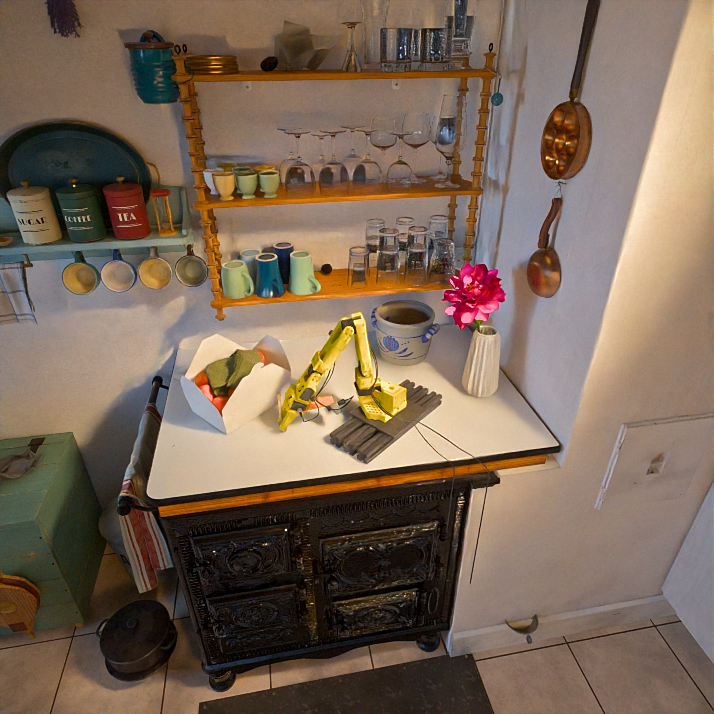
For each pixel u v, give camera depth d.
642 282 0.998
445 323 1.736
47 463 1.543
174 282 1.496
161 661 1.487
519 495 1.259
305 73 1.133
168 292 1.508
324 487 1.154
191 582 1.222
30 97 1.209
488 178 1.476
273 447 1.211
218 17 1.194
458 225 1.565
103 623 1.522
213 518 1.126
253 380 1.228
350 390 1.407
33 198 1.198
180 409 1.338
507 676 1.521
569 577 1.488
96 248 1.272
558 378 1.209
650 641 1.608
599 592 1.560
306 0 1.208
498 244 1.454
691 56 0.796
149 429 1.419
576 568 1.470
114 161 1.294
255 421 1.294
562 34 1.066
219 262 1.461
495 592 1.459
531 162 1.236
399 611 1.419
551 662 1.555
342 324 1.149
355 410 1.271
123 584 1.783
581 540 1.404
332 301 1.619
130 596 1.744
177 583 1.787
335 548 1.226
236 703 1.460
